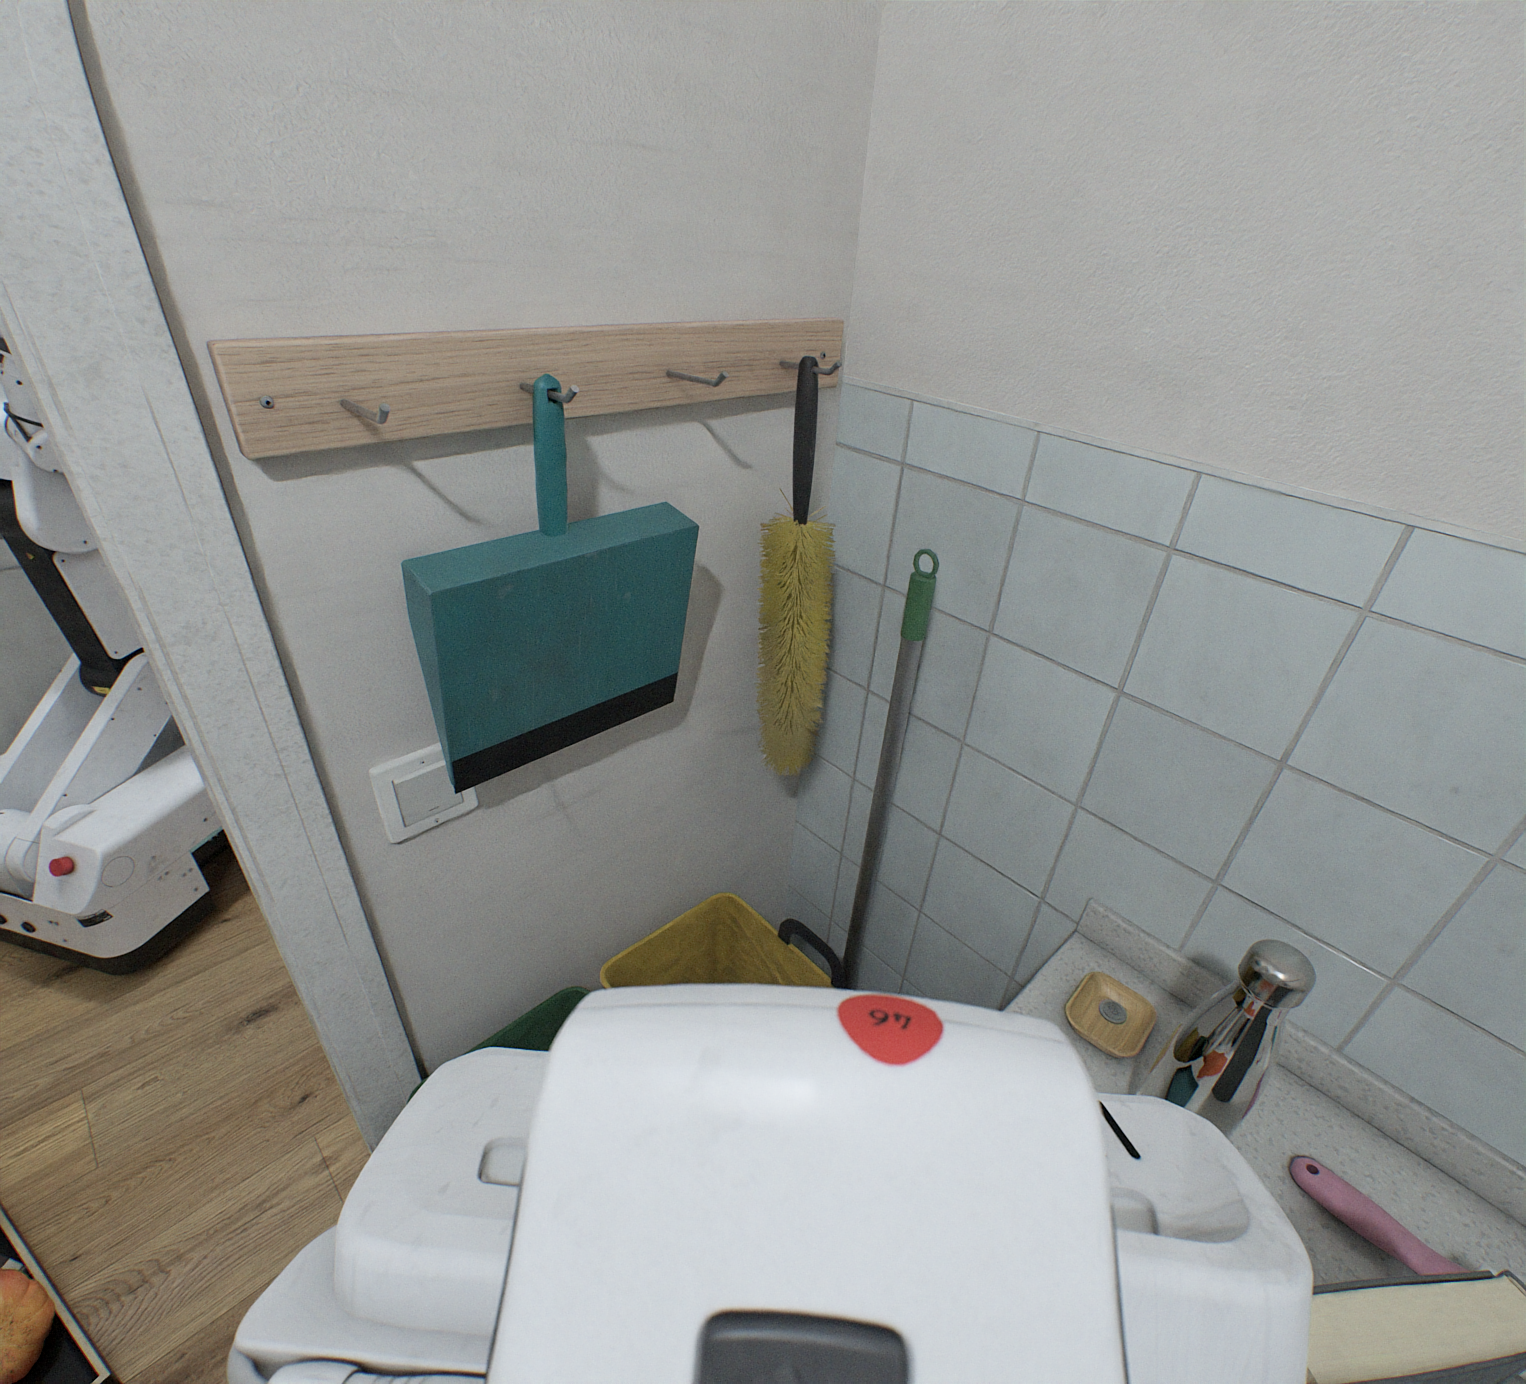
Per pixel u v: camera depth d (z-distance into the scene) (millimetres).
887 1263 76
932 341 755
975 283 703
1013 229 661
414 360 518
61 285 392
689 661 877
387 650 616
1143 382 628
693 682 897
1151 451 640
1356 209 499
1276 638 620
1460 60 443
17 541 1515
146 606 478
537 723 685
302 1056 1579
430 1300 135
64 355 404
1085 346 652
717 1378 73
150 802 1659
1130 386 637
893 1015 88
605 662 700
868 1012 88
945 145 679
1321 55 486
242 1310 1218
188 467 460
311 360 476
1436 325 490
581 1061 84
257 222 444
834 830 1145
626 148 574
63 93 362
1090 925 842
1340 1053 693
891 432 827
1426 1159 662
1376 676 578
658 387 664
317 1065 1565
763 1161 79
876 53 693
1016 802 876
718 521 813
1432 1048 639
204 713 528
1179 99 546
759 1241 77
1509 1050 599
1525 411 474
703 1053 83
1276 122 513
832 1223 77
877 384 817
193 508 471
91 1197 1337
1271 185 526
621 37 538
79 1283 1231
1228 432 596
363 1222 143
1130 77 563
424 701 659
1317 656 603
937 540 832
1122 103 572
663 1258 77
